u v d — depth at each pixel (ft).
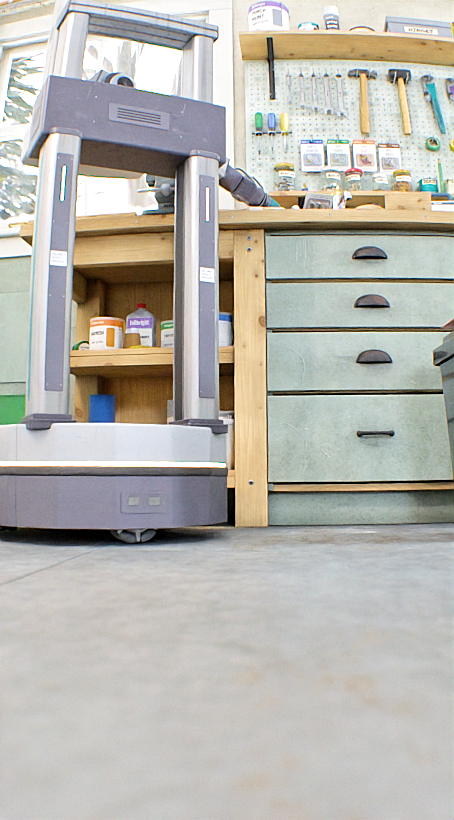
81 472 4.693
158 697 1.469
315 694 1.482
